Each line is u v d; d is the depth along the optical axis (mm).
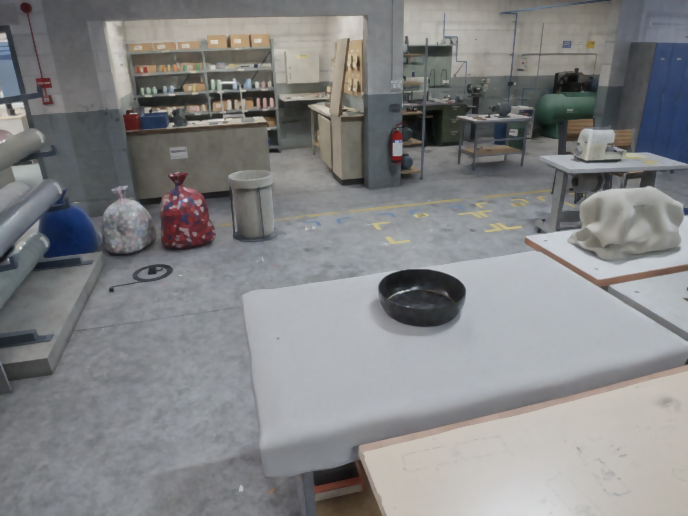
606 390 1357
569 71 9302
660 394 1331
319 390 1368
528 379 1377
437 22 8512
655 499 1014
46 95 4800
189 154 5677
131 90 7471
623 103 6658
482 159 7711
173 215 4221
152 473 2041
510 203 5500
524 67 9193
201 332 3097
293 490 1952
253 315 1765
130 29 7464
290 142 8875
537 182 6336
